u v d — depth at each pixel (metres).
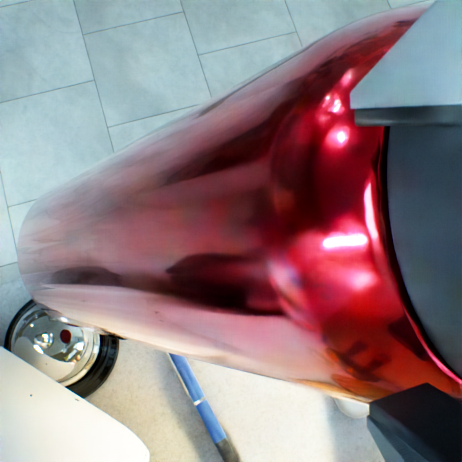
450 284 0.063
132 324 0.146
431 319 0.068
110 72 1.492
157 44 1.522
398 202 0.066
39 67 1.487
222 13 1.558
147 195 0.118
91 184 0.161
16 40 1.506
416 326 0.071
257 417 0.393
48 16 1.531
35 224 0.210
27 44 1.504
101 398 0.392
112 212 0.135
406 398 0.068
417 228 0.064
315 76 0.080
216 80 1.500
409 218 0.065
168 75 1.497
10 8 1.532
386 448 0.064
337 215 0.071
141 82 1.488
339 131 0.072
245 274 0.087
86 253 0.152
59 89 1.472
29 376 0.322
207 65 1.511
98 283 0.150
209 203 0.094
